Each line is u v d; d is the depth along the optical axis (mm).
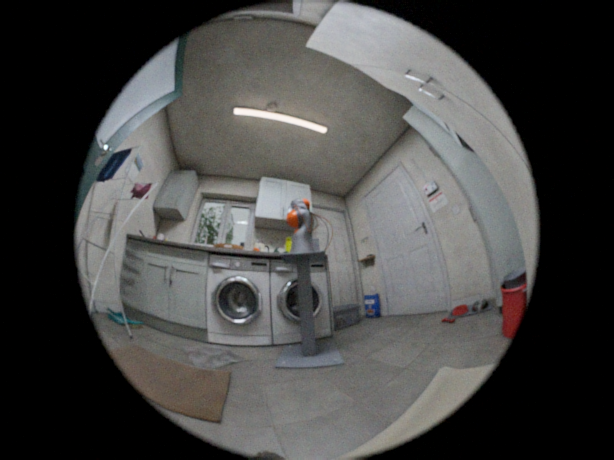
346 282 2192
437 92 171
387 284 1724
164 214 1360
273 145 1754
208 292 985
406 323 1030
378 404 192
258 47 471
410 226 1496
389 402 180
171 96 414
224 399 210
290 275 1345
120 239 553
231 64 581
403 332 843
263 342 975
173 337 611
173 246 963
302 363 654
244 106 1134
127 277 604
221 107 1053
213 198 2056
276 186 2044
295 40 451
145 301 611
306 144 1790
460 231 851
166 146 1093
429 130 748
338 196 2939
